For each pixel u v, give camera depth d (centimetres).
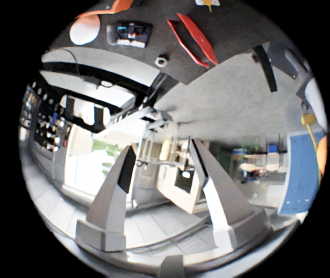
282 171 183.9
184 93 115.1
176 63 22.0
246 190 333.8
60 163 240.2
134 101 54.4
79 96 71.8
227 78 73.9
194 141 6.6
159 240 201.6
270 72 19.4
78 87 107.4
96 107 89.5
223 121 160.7
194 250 161.0
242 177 379.0
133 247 147.3
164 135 350.6
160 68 24.6
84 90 119.8
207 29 10.1
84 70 36.0
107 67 77.0
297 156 71.7
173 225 322.6
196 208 268.7
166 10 6.5
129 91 56.6
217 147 372.4
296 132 82.2
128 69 83.7
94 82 40.7
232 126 169.1
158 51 18.5
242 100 95.0
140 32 11.1
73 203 215.6
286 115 72.3
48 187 115.7
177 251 163.6
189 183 637.5
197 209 270.2
